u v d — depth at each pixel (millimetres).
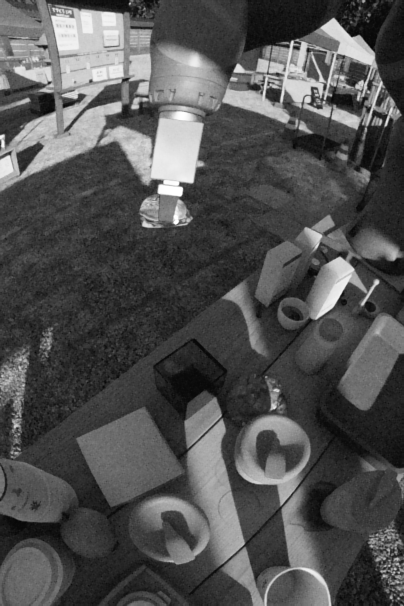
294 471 307
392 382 519
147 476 383
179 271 1896
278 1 264
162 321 1644
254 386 475
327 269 524
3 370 1346
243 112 4693
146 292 1768
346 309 637
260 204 2505
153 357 528
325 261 727
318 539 336
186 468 411
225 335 570
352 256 762
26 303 1642
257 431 346
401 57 359
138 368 512
